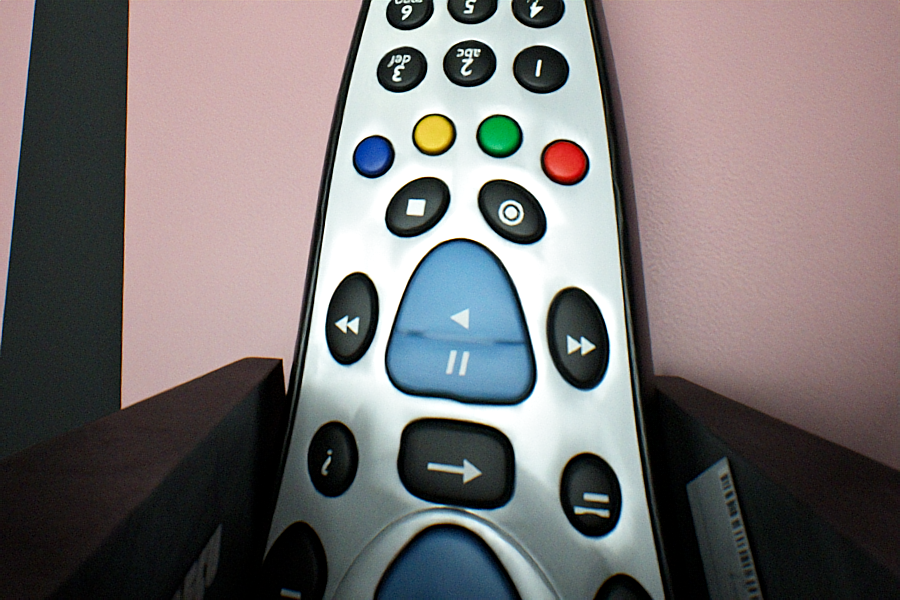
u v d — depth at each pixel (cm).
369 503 7.6
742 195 10.6
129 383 11.4
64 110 14.1
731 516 6.0
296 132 12.8
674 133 11.3
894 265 9.8
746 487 5.8
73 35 15.0
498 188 8.7
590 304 7.9
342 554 7.4
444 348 8.0
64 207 13.1
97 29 14.9
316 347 8.5
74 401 11.4
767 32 11.7
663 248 10.5
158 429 6.1
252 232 12.1
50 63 14.7
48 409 11.4
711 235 10.5
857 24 11.4
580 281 8.1
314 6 14.0
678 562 7.0
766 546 5.5
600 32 9.8
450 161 9.1
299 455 8.0
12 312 12.3
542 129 9.1
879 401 9.1
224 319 11.5
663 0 12.4
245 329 11.4
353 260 8.8
